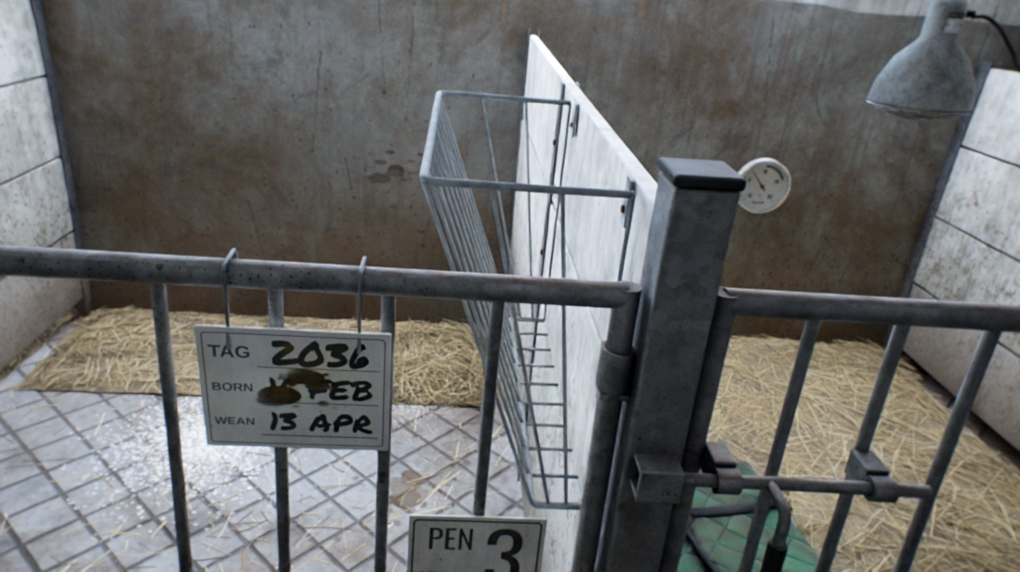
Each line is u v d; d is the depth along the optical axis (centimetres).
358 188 245.8
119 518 171.5
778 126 244.6
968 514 187.1
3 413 203.9
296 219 249.1
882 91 172.1
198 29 223.9
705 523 170.0
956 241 244.9
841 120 244.9
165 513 173.8
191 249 251.6
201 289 257.6
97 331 235.5
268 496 181.4
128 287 256.0
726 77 237.3
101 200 243.4
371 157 241.9
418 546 81.1
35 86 218.7
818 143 247.7
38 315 226.2
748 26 231.4
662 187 67.7
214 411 72.5
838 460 203.5
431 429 211.5
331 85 232.2
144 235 248.8
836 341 278.8
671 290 67.9
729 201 64.7
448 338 247.8
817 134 246.4
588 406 103.8
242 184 243.4
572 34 229.6
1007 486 198.7
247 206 246.5
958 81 165.0
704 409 75.3
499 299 69.4
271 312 69.4
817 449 205.7
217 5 221.5
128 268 66.3
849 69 238.4
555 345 137.3
